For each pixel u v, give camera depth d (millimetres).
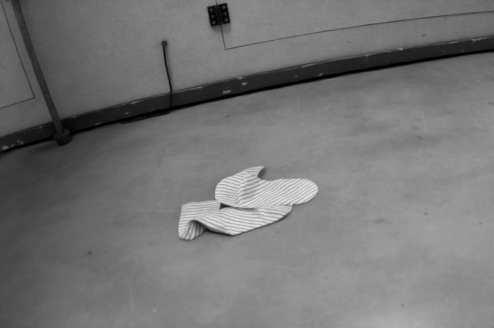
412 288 540
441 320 484
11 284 660
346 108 1016
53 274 673
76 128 1141
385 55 1166
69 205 850
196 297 596
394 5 1097
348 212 701
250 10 1056
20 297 630
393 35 1148
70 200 866
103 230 761
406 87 1067
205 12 1041
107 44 1042
